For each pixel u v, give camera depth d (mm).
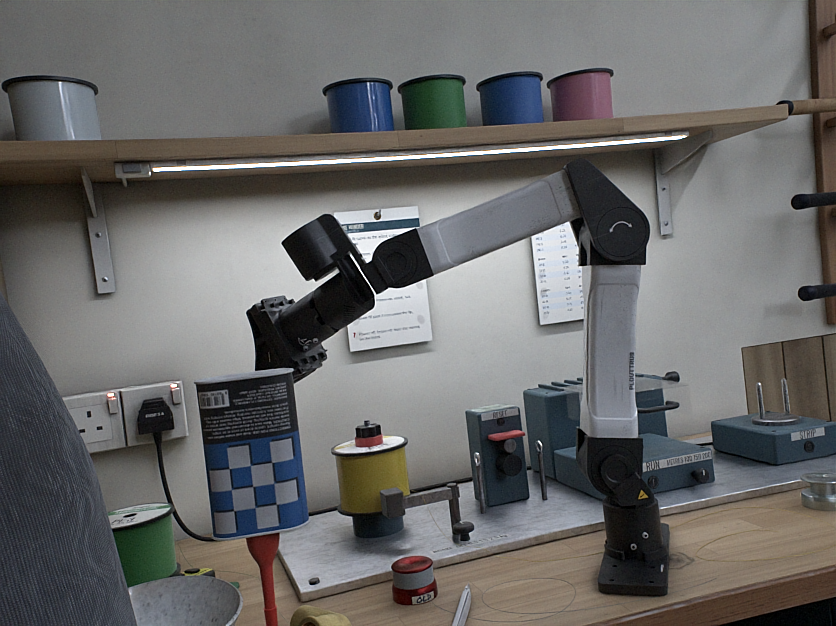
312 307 909
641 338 1496
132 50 1200
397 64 1332
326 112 1294
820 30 1588
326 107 1294
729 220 1554
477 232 886
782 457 1219
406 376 1345
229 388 814
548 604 833
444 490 1037
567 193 874
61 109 1038
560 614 808
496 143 1203
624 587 837
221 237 1243
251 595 959
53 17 1167
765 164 1577
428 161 1297
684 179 1520
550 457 1257
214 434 816
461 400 1379
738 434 1284
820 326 1627
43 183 1147
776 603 842
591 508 1096
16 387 398
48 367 1169
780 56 1581
